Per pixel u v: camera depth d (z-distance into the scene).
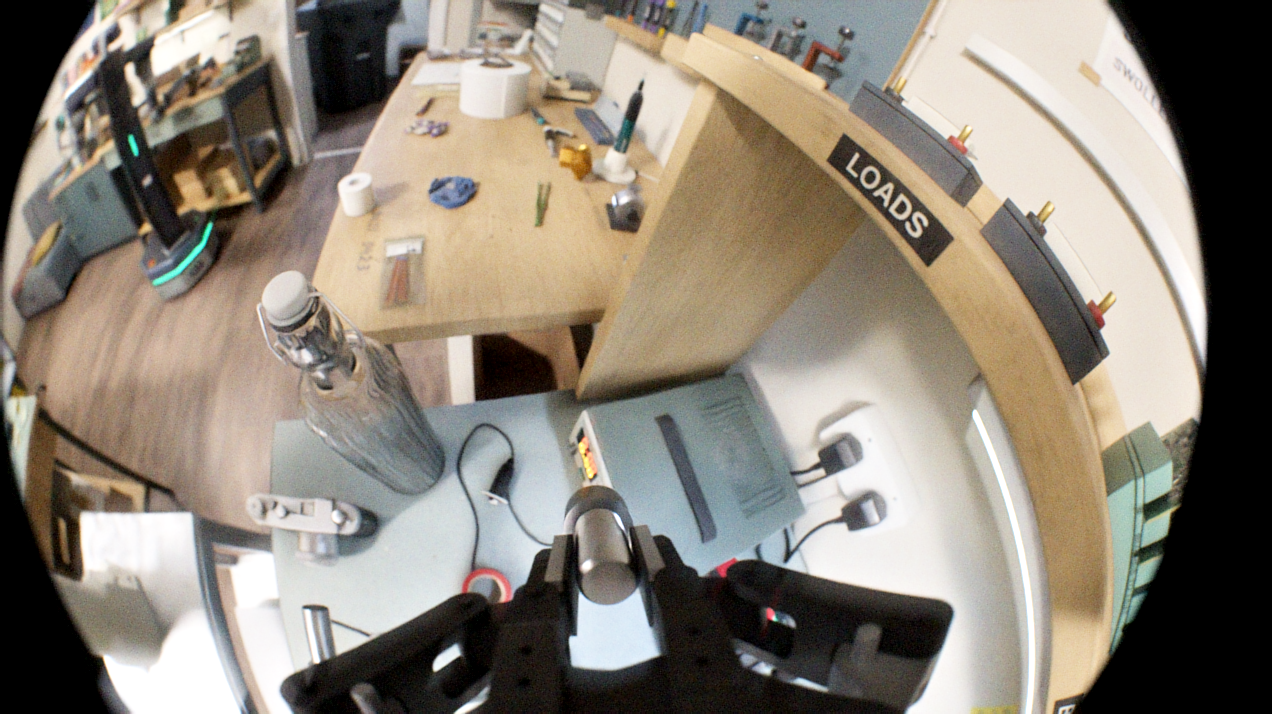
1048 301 0.062
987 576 0.153
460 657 0.065
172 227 0.806
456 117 0.630
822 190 0.242
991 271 0.052
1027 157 0.124
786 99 0.103
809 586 0.058
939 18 0.142
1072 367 0.051
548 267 0.428
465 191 0.474
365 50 1.981
